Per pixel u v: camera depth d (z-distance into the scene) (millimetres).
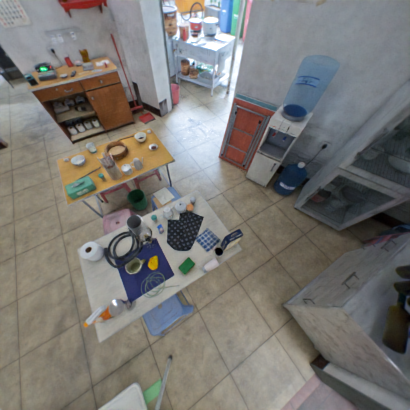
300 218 2044
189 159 2574
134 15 2069
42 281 1694
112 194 2243
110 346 1428
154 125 3022
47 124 3054
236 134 2176
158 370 1349
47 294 1634
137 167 1485
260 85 1765
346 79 1357
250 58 1652
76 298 1615
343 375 1103
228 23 5388
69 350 1416
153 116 3128
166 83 2833
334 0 1134
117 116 2777
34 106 3367
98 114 2609
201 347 1421
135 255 1045
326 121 1636
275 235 1933
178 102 3395
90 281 1042
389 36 1103
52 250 1857
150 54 2343
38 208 2137
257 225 1999
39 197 2225
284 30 1376
